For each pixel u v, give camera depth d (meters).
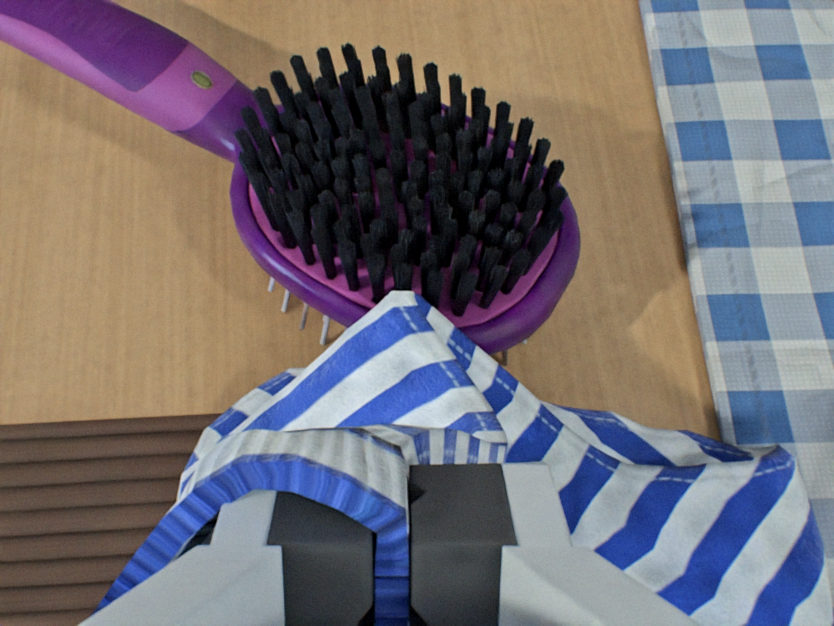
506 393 0.233
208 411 0.259
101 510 0.243
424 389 0.204
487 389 0.231
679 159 0.288
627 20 0.321
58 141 0.301
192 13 0.325
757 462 0.223
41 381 0.264
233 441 0.097
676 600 0.213
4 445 0.251
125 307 0.274
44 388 0.263
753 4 0.315
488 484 0.096
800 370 0.257
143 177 0.294
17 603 0.233
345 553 0.086
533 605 0.083
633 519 0.222
